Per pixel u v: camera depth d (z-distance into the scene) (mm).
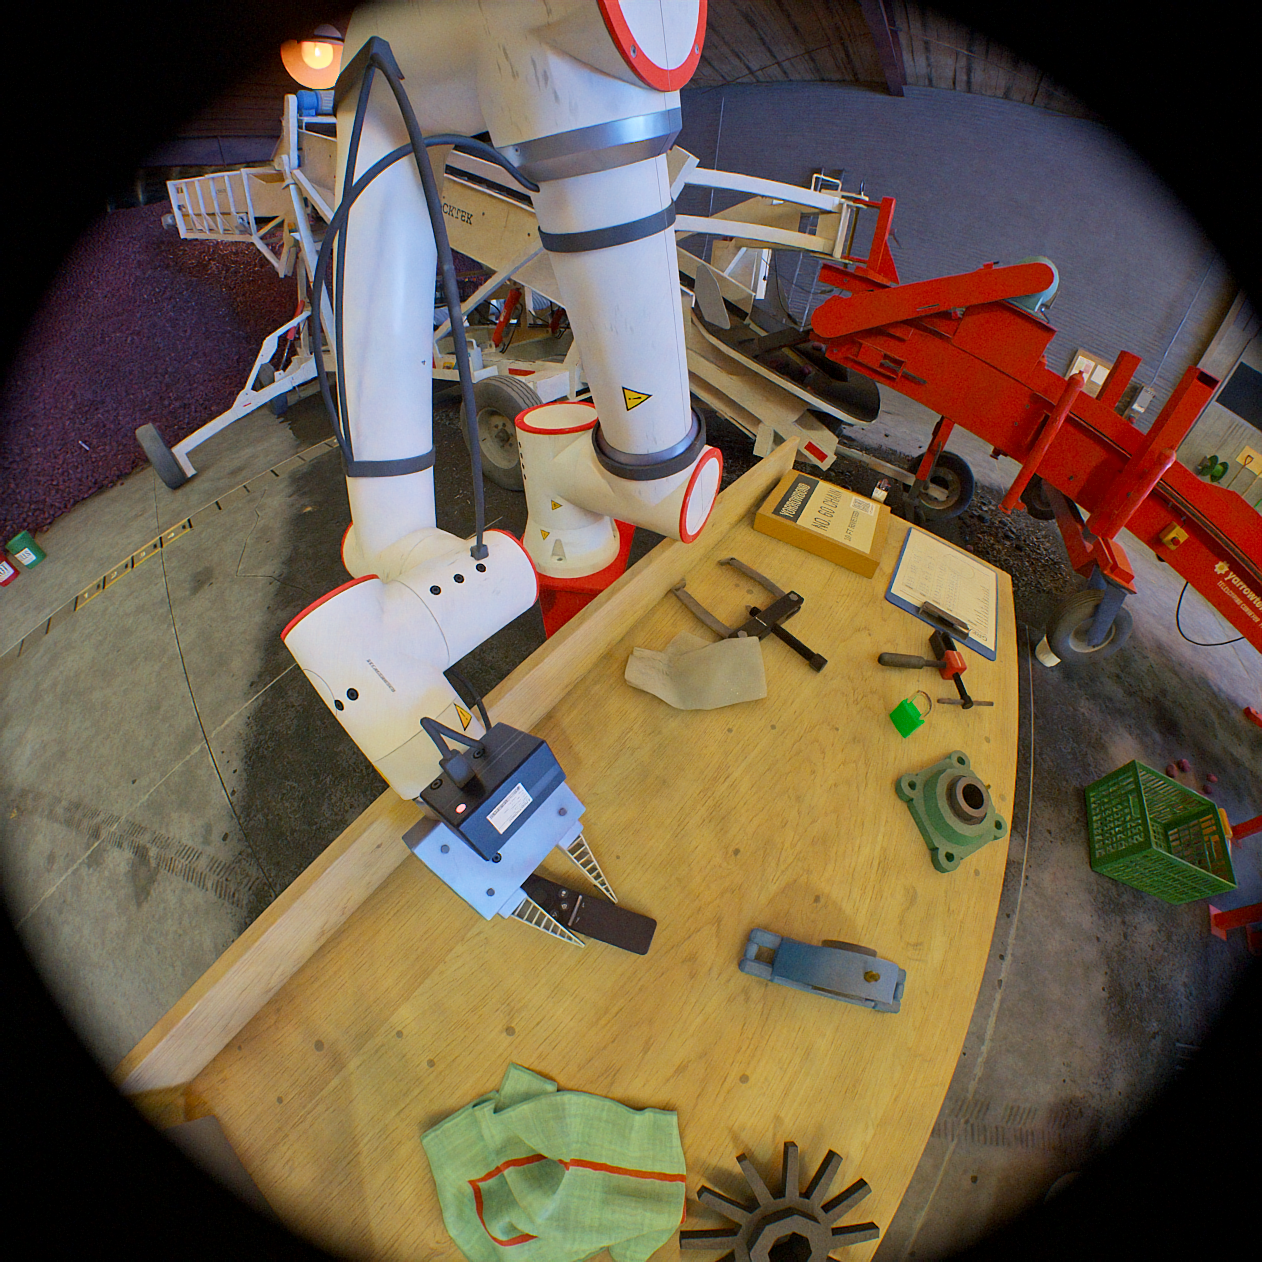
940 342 1419
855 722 485
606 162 144
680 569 622
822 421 2103
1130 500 1062
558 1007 280
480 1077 232
